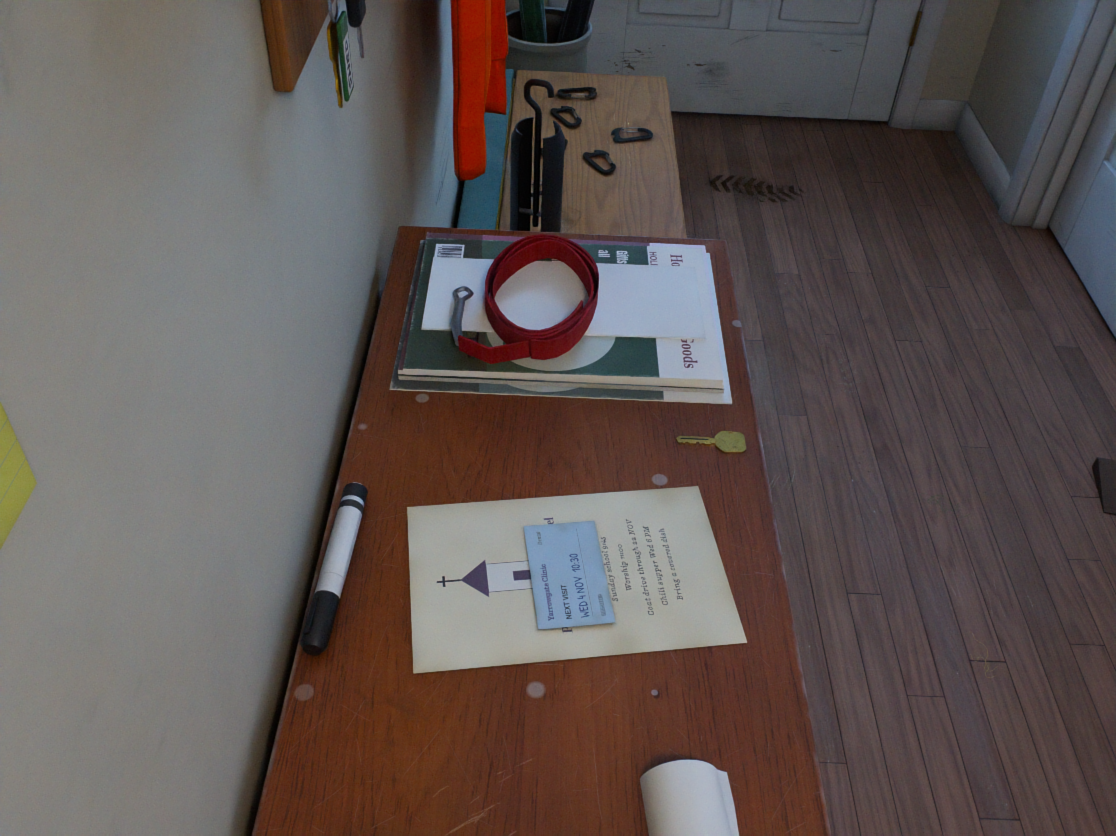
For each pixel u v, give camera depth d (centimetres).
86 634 38.8
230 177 53.7
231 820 58.7
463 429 81.2
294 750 60.9
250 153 57.0
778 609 69.7
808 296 231.9
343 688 64.0
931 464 194.5
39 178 33.8
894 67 281.6
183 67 46.3
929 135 289.9
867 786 146.7
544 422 82.1
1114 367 217.8
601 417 82.8
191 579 50.3
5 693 33.0
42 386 34.6
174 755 48.9
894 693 157.9
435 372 84.1
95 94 37.6
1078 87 232.2
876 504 186.4
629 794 59.7
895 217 257.7
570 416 82.8
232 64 53.2
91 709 39.5
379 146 98.2
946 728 153.9
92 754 39.8
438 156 147.5
